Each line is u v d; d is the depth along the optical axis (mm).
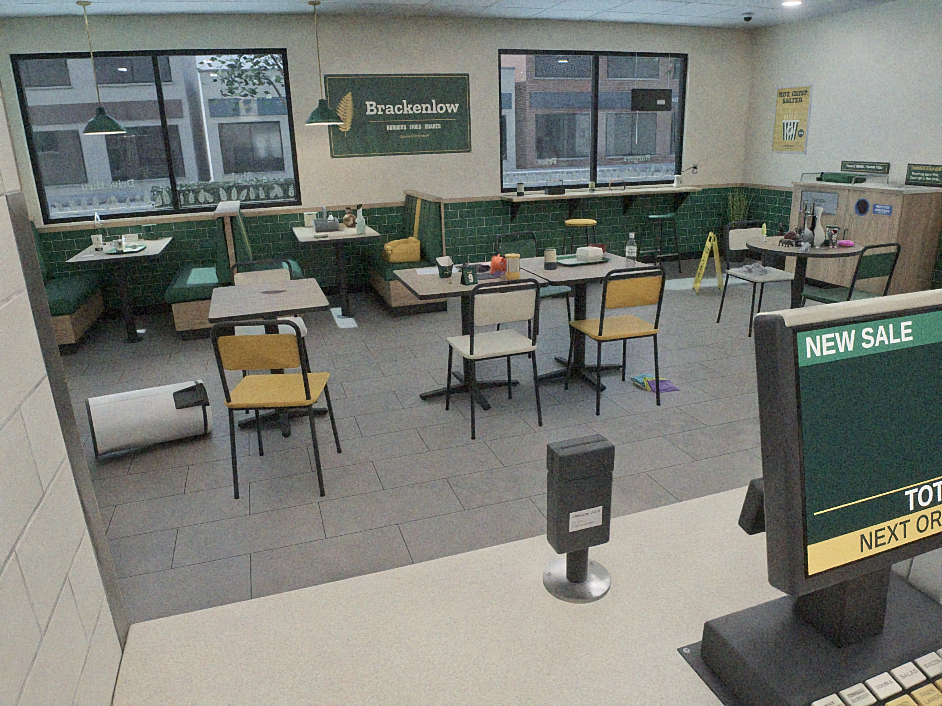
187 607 2231
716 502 1128
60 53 5485
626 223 7712
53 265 5907
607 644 819
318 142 6359
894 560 624
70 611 670
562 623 858
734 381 4123
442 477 3072
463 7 5949
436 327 5529
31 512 609
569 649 813
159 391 3406
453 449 3347
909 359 614
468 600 909
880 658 691
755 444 3281
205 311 5342
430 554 2499
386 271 5739
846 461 595
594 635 835
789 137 7241
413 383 4274
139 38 5608
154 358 4956
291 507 2852
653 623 851
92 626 732
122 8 5247
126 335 5609
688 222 7986
